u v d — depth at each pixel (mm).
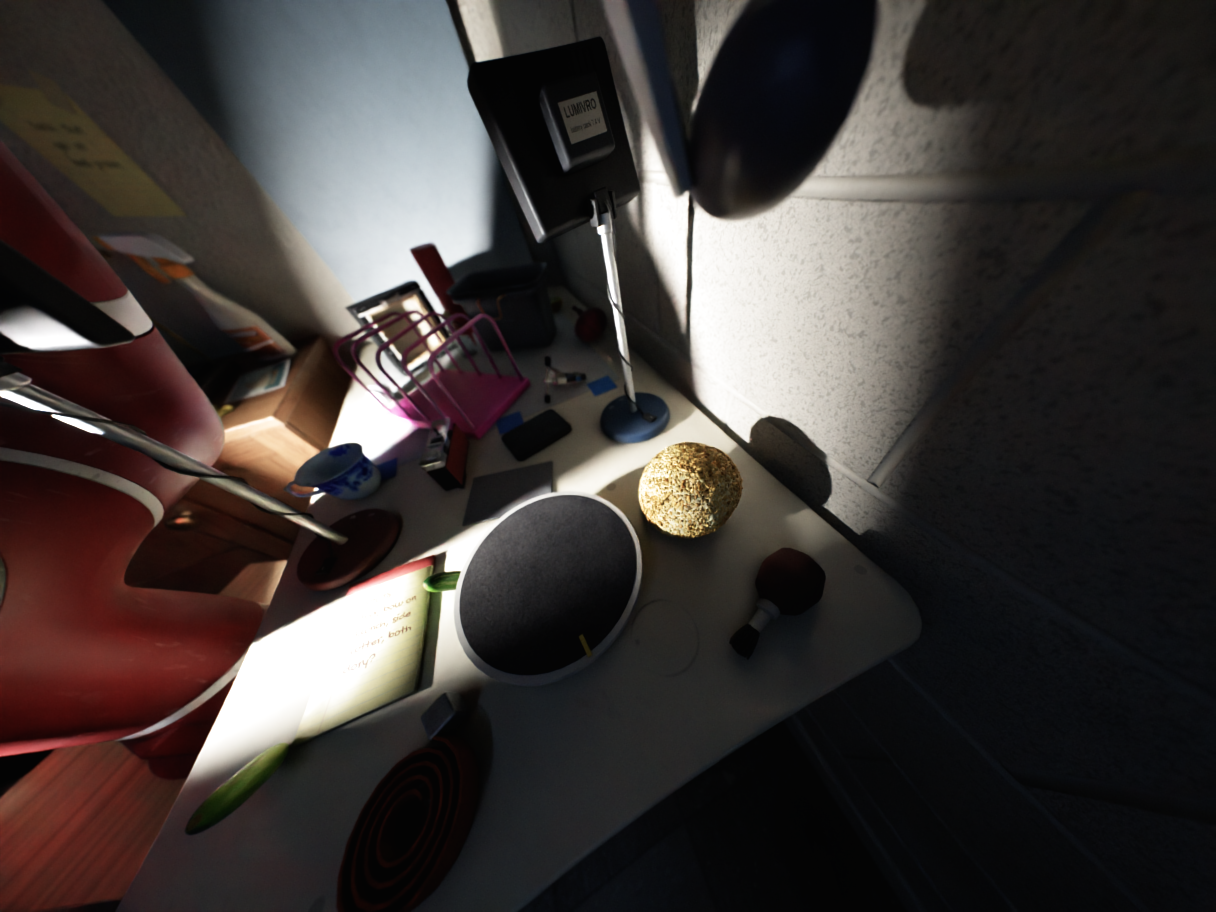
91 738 369
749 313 344
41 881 413
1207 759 208
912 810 486
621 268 597
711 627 296
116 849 413
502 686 296
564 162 281
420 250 653
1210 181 140
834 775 682
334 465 503
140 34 618
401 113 728
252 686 343
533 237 958
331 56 670
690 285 420
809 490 372
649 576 338
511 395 599
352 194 767
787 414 352
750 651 268
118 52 636
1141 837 256
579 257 801
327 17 650
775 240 285
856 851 684
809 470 358
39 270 226
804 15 111
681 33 304
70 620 313
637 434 469
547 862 226
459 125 764
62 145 668
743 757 780
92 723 356
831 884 584
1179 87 139
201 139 694
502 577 322
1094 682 228
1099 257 159
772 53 115
